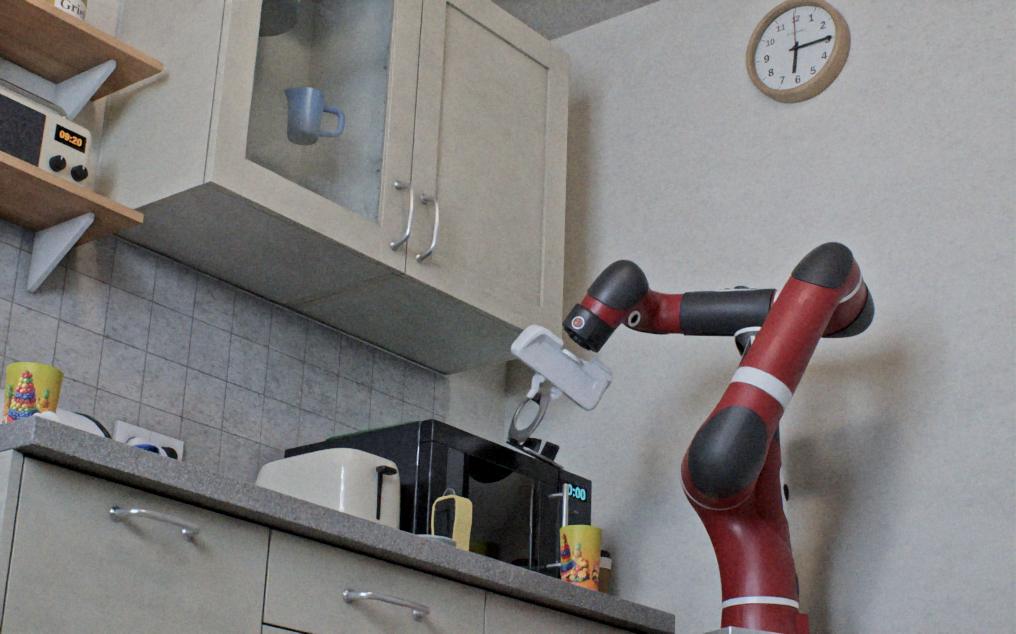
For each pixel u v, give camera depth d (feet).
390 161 10.701
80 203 9.285
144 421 10.052
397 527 9.577
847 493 10.854
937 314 10.839
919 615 10.278
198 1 10.040
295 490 9.561
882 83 11.657
